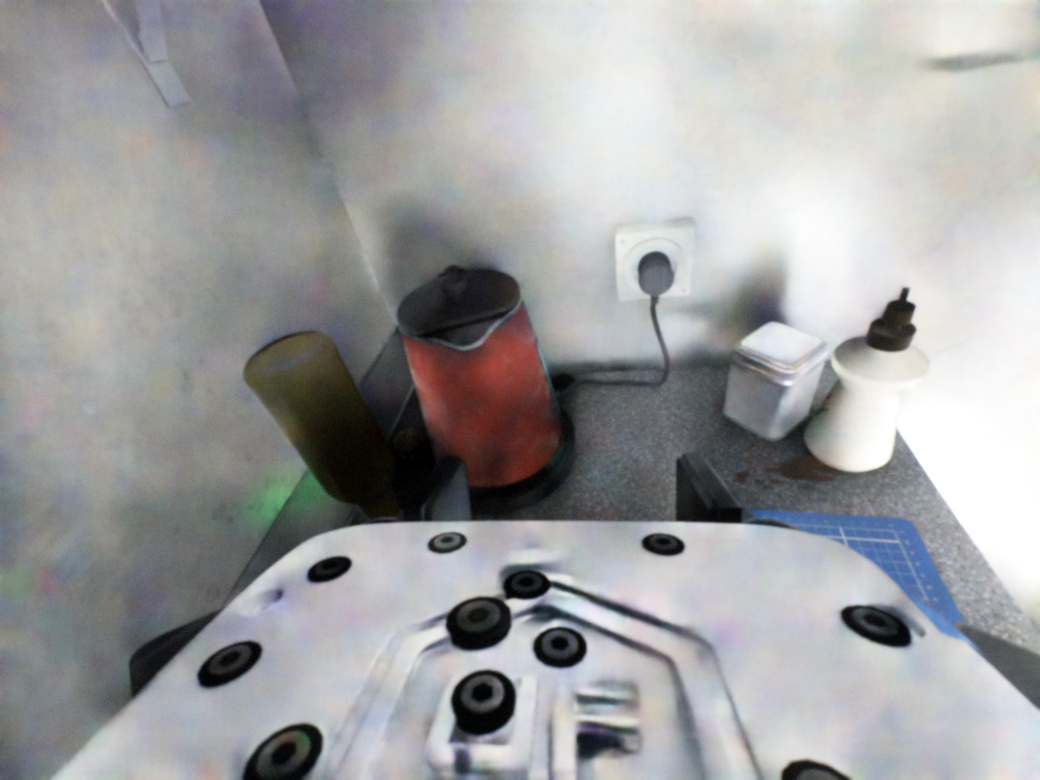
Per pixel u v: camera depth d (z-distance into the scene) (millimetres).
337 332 541
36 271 268
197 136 372
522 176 516
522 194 529
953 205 479
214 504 372
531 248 570
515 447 466
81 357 287
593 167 500
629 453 536
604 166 498
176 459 342
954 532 408
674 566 67
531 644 55
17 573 255
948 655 51
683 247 513
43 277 271
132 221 320
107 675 295
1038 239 491
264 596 70
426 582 67
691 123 461
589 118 470
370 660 53
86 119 297
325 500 495
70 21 293
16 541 255
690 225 500
